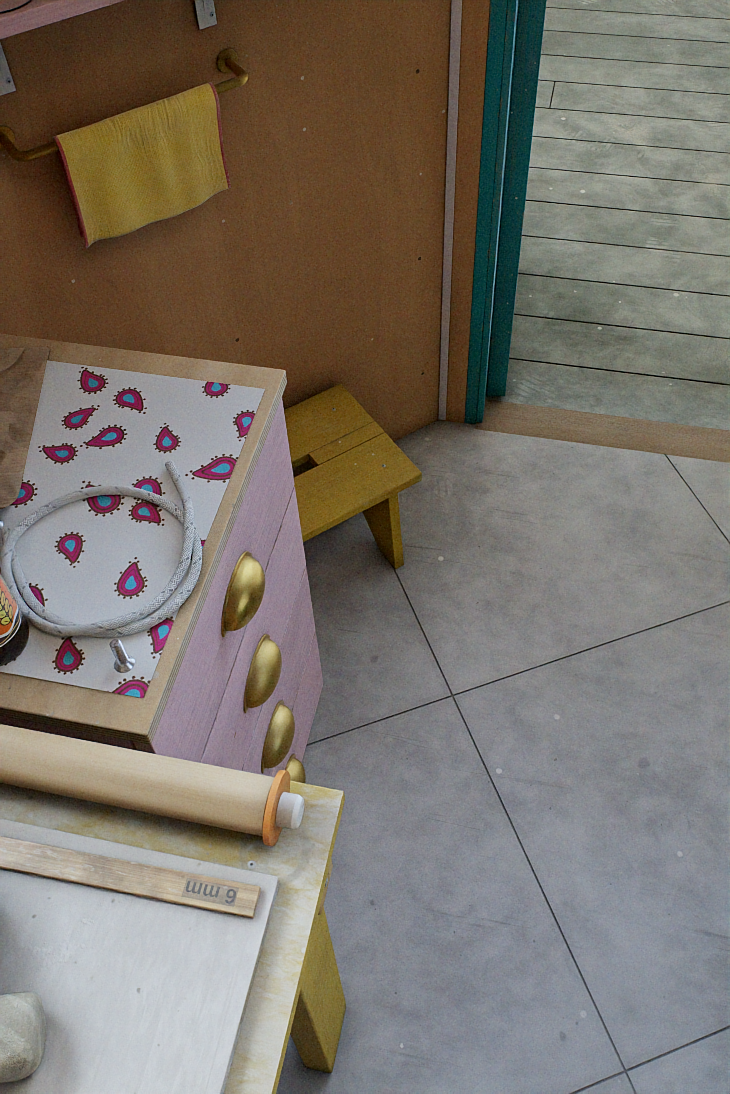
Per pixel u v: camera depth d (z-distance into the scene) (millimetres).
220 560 972
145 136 1199
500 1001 1385
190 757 972
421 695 1676
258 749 1248
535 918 1451
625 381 2105
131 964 703
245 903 720
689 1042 1346
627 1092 1313
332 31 1320
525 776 1583
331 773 1598
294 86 1345
